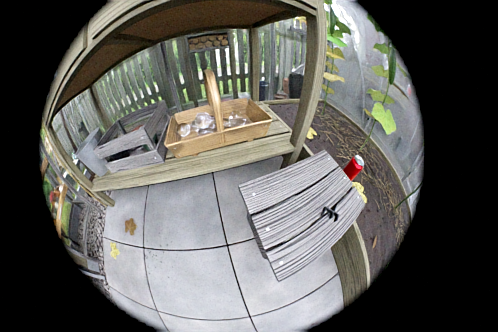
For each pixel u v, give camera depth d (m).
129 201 0.507
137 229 0.395
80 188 0.430
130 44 0.217
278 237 0.179
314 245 0.148
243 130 0.395
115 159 0.386
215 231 0.424
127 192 0.551
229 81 2.030
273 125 0.543
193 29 0.373
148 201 0.520
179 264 0.306
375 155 0.393
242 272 0.289
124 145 0.318
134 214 0.453
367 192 0.271
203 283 0.252
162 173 0.388
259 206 0.231
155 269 0.263
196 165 0.406
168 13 0.133
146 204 0.506
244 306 0.163
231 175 0.622
